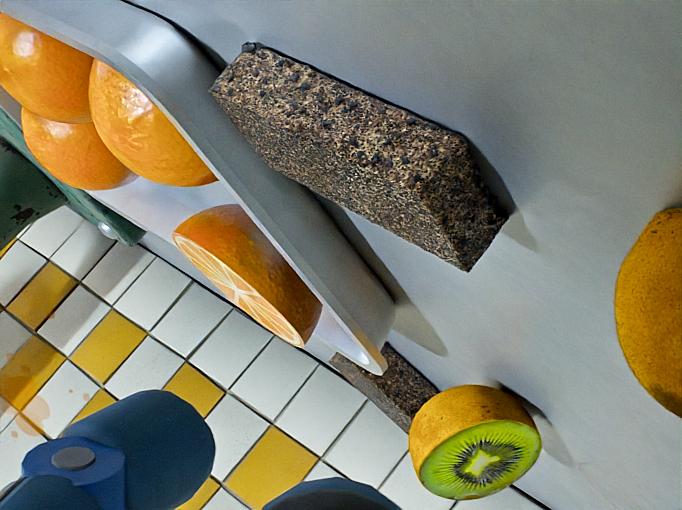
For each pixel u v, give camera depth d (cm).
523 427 56.9
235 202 65.1
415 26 33.5
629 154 31.0
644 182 31.7
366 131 38.8
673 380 30.4
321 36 38.8
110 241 105.4
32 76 56.3
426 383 68.5
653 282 30.5
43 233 109.8
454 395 57.5
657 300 30.3
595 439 54.8
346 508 12.1
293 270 56.2
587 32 27.7
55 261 107.0
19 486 20.5
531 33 29.5
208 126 48.5
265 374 89.8
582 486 63.9
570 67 29.5
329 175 41.3
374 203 40.4
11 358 102.7
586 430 54.6
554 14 28.1
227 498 85.2
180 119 46.8
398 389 68.0
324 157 40.0
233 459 86.7
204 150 47.9
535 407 57.5
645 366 31.0
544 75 30.7
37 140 69.1
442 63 34.3
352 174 39.4
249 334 92.6
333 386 86.5
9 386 100.4
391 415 71.1
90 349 99.2
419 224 39.0
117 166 69.4
